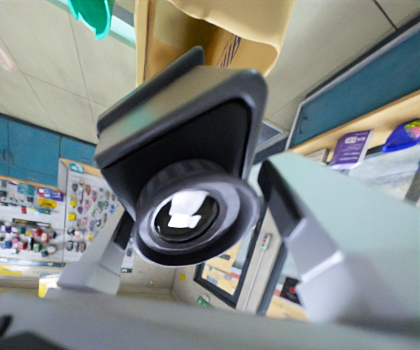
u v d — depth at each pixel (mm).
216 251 70
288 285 1194
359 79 763
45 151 1920
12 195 2207
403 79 637
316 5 648
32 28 901
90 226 2494
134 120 53
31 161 1906
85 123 1690
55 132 1947
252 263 1506
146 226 61
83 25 847
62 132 1948
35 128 1885
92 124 1686
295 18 693
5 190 2176
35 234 2255
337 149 844
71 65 1079
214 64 192
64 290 51
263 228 1439
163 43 242
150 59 243
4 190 2173
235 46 145
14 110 1678
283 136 1391
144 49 135
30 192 2031
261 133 1400
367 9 636
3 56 1097
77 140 2030
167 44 243
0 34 961
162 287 3326
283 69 891
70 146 1978
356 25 683
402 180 1735
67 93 1326
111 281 55
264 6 82
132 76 1082
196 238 74
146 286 3210
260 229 1513
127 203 64
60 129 1889
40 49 1009
